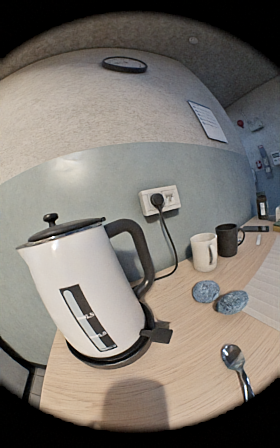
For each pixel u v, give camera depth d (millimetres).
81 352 92
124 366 86
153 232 381
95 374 68
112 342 97
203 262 281
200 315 157
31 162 269
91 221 129
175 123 396
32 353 224
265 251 221
